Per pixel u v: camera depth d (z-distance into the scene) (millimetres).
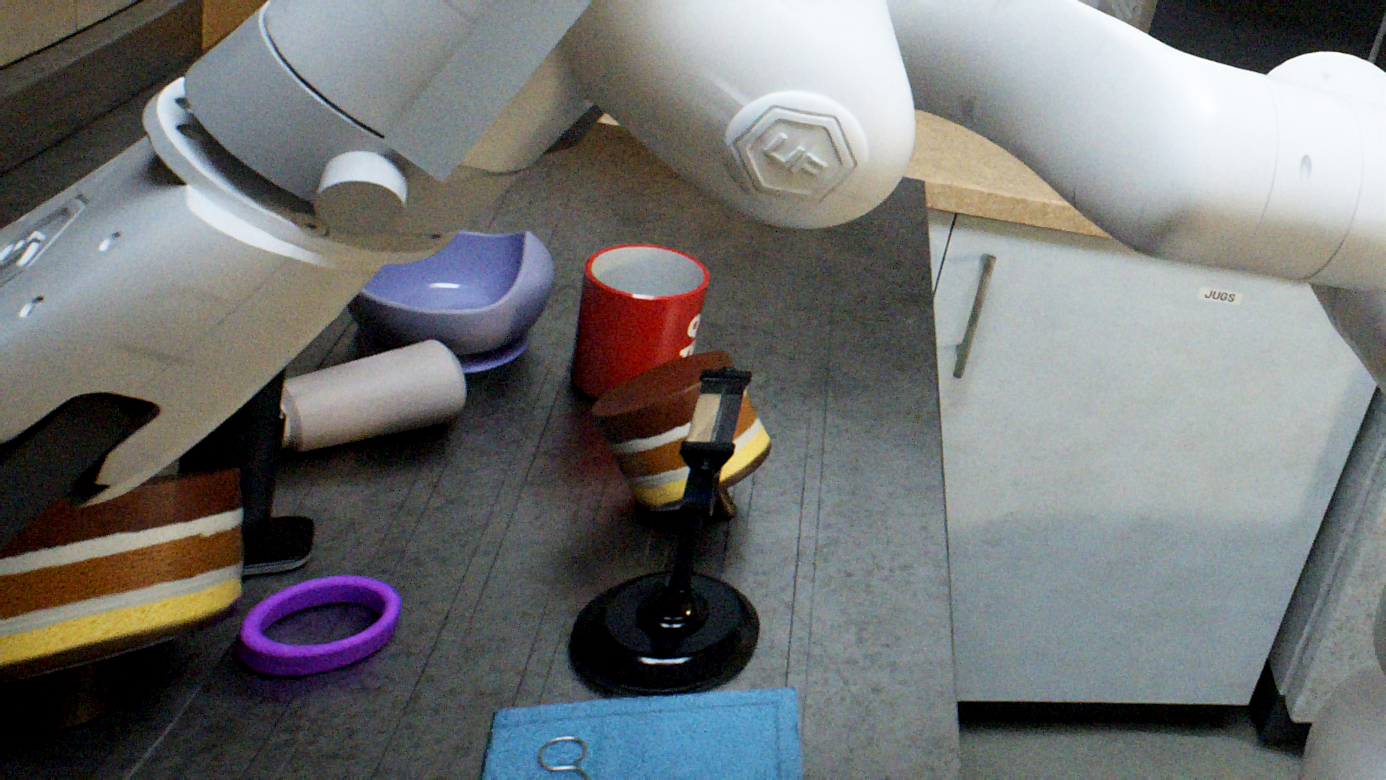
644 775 729
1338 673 2014
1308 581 2062
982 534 1773
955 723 830
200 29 1240
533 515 871
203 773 679
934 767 796
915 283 1289
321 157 388
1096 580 1868
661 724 760
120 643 671
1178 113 506
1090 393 1726
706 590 837
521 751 722
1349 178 538
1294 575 1980
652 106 406
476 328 949
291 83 383
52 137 1070
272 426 751
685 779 735
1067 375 1702
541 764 716
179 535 686
